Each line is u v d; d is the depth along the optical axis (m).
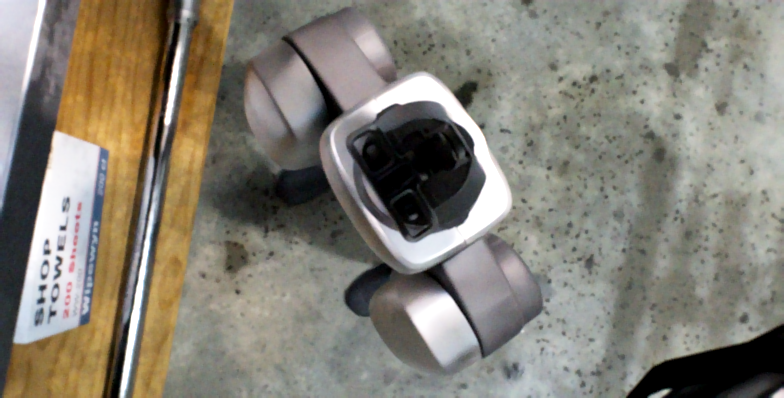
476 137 0.470
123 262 1.052
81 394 1.037
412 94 0.513
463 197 0.467
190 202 1.063
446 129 0.437
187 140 1.069
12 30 0.368
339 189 0.521
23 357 1.036
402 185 0.447
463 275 0.550
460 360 0.572
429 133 0.460
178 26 1.037
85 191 0.983
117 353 1.009
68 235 0.939
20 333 0.845
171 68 1.033
